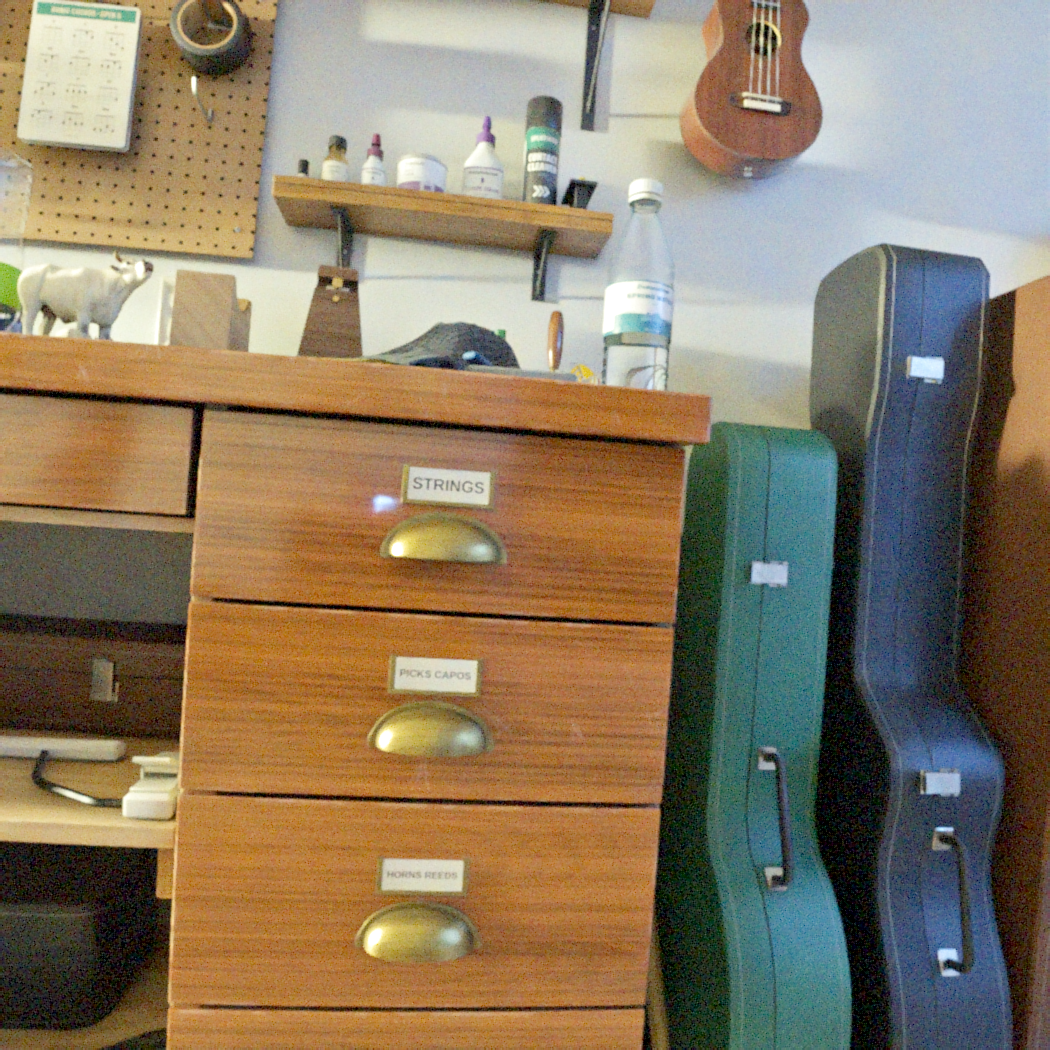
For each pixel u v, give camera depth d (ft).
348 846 2.023
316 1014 2.011
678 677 3.286
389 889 2.034
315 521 2.014
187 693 1.972
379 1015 2.032
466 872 2.058
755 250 4.021
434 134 3.809
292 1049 2.003
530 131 3.626
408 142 3.792
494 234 3.664
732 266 4.004
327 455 2.018
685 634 3.238
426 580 2.050
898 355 2.924
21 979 2.701
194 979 1.971
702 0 3.988
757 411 4.020
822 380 3.358
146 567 3.634
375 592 2.033
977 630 3.105
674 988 3.029
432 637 2.052
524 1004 2.082
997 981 2.598
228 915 1.983
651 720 2.128
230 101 3.610
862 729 2.856
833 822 3.002
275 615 2.001
